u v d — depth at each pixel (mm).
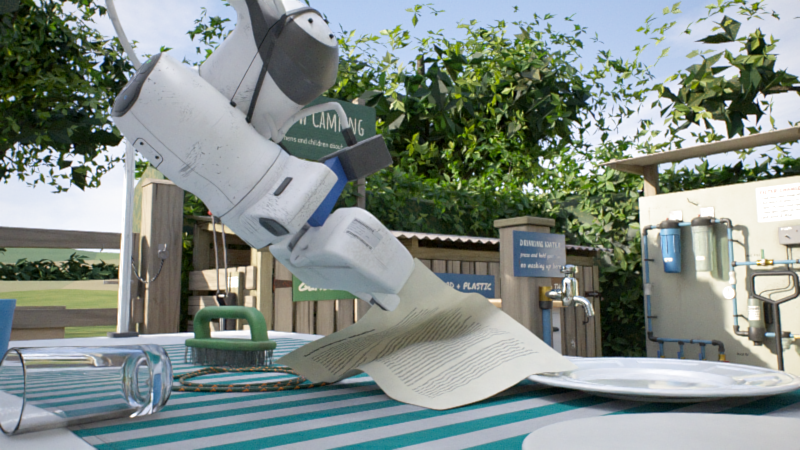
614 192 4922
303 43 543
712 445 327
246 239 557
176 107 495
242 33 552
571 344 3846
